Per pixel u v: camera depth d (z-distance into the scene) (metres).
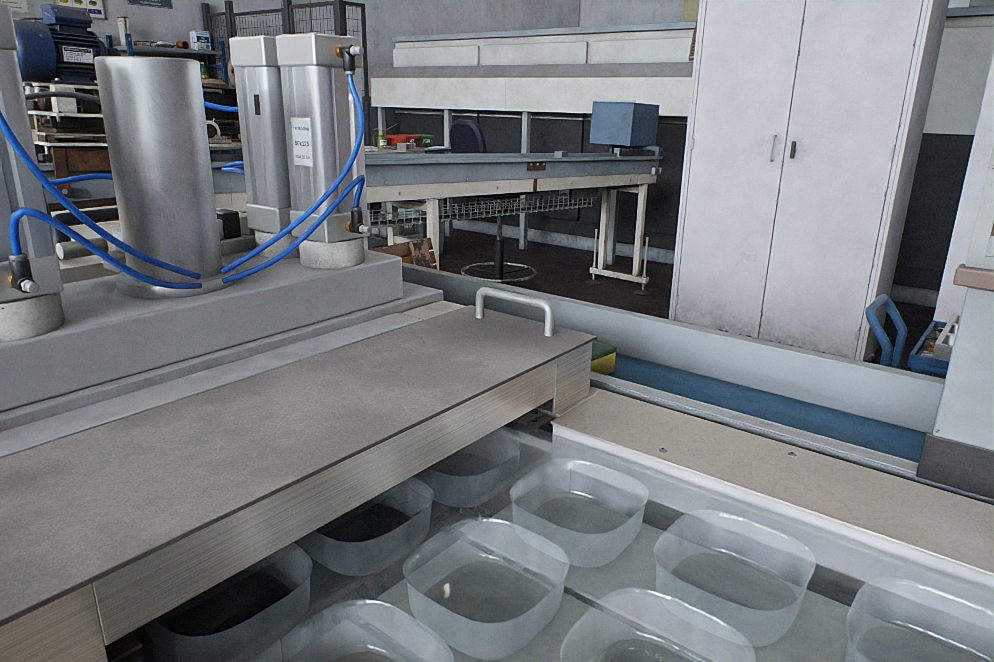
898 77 2.869
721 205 3.454
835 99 3.031
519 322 0.817
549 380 0.722
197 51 6.944
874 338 3.348
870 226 3.067
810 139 3.131
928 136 4.177
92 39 1.956
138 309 0.630
